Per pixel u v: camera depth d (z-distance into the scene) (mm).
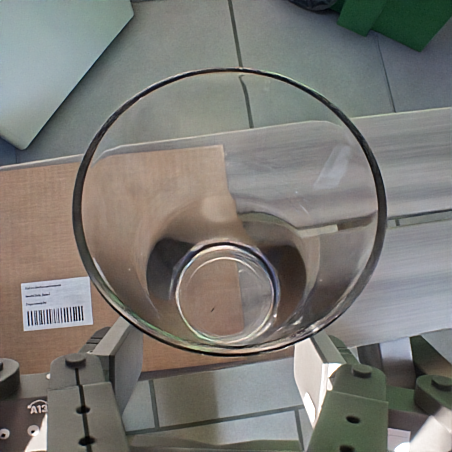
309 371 117
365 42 936
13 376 86
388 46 937
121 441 58
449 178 435
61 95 865
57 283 404
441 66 935
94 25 815
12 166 424
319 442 60
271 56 924
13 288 402
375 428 64
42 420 86
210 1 940
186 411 809
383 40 939
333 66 925
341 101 913
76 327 398
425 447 86
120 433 60
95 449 56
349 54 930
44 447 87
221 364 401
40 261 406
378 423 65
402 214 429
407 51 937
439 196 432
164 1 937
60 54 778
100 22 826
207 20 933
